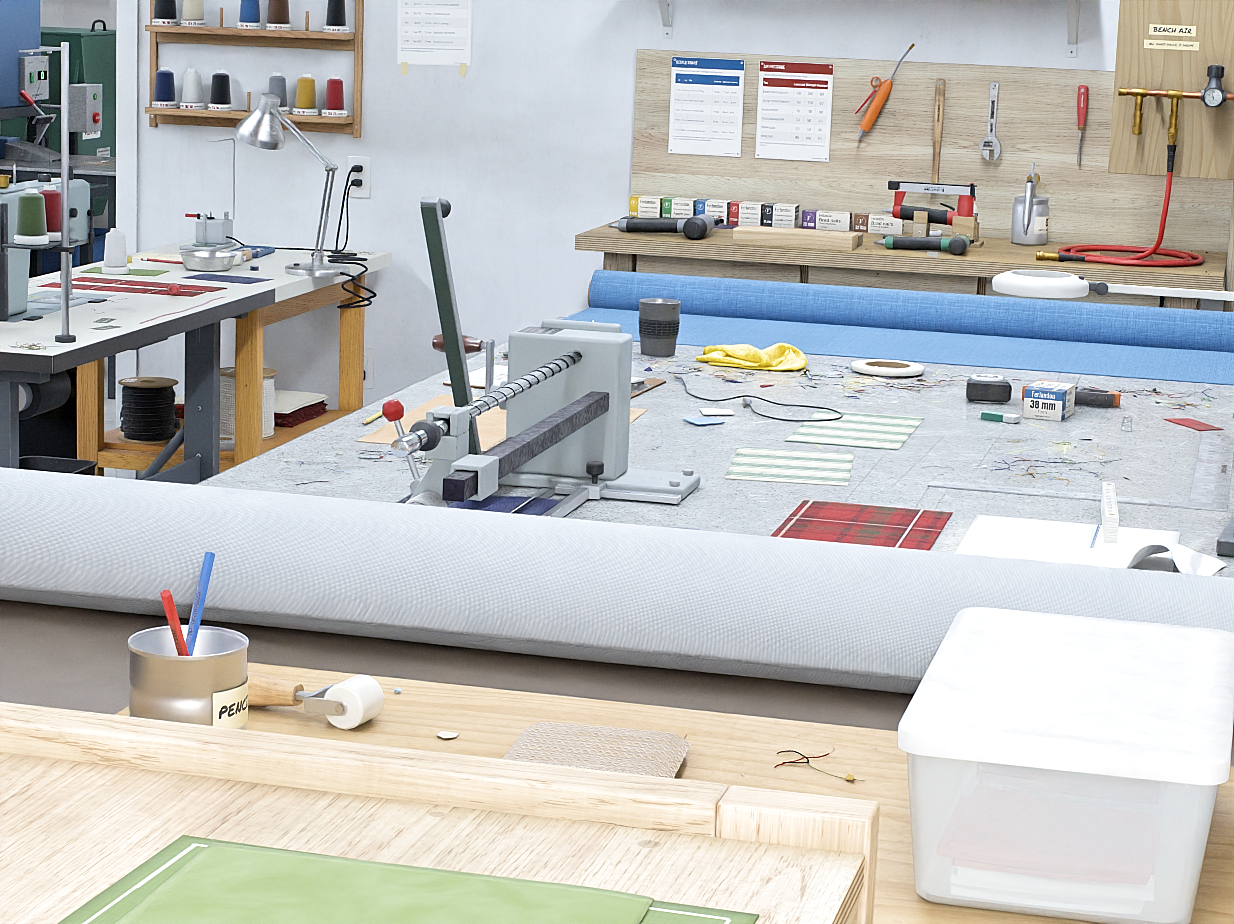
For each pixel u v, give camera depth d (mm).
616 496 3430
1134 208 6784
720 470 3659
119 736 1572
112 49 10338
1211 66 6184
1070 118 6784
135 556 2672
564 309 7232
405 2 7188
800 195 6995
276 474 3517
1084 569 2496
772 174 7003
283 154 7356
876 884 1716
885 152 6918
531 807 1514
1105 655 1854
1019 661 1829
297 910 1332
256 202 7401
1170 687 1776
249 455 6577
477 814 1511
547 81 7131
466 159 7226
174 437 6486
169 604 1783
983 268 6329
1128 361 4829
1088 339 5067
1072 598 2463
